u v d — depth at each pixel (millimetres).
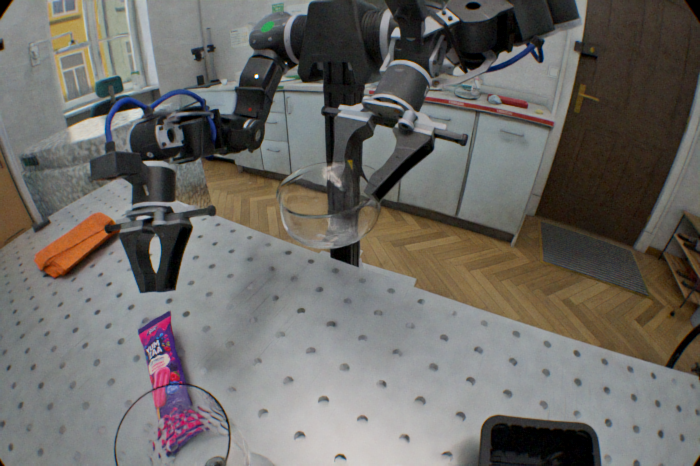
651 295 1400
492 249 1840
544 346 350
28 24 1169
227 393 309
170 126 321
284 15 480
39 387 261
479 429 269
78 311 383
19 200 1414
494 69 310
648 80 1234
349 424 282
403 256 1787
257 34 491
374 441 267
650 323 1221
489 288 1549
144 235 313
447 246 1868
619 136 1544
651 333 1164
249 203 2338
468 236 1961
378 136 1911
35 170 860
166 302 421
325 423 283
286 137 2297
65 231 586
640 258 1722
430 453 253
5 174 1259
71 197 888
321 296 438
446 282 1597
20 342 308
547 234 1980
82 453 209
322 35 441
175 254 323
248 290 446
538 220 2146
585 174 1827
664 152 1381
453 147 1701
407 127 279
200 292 439
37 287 417
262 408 294
